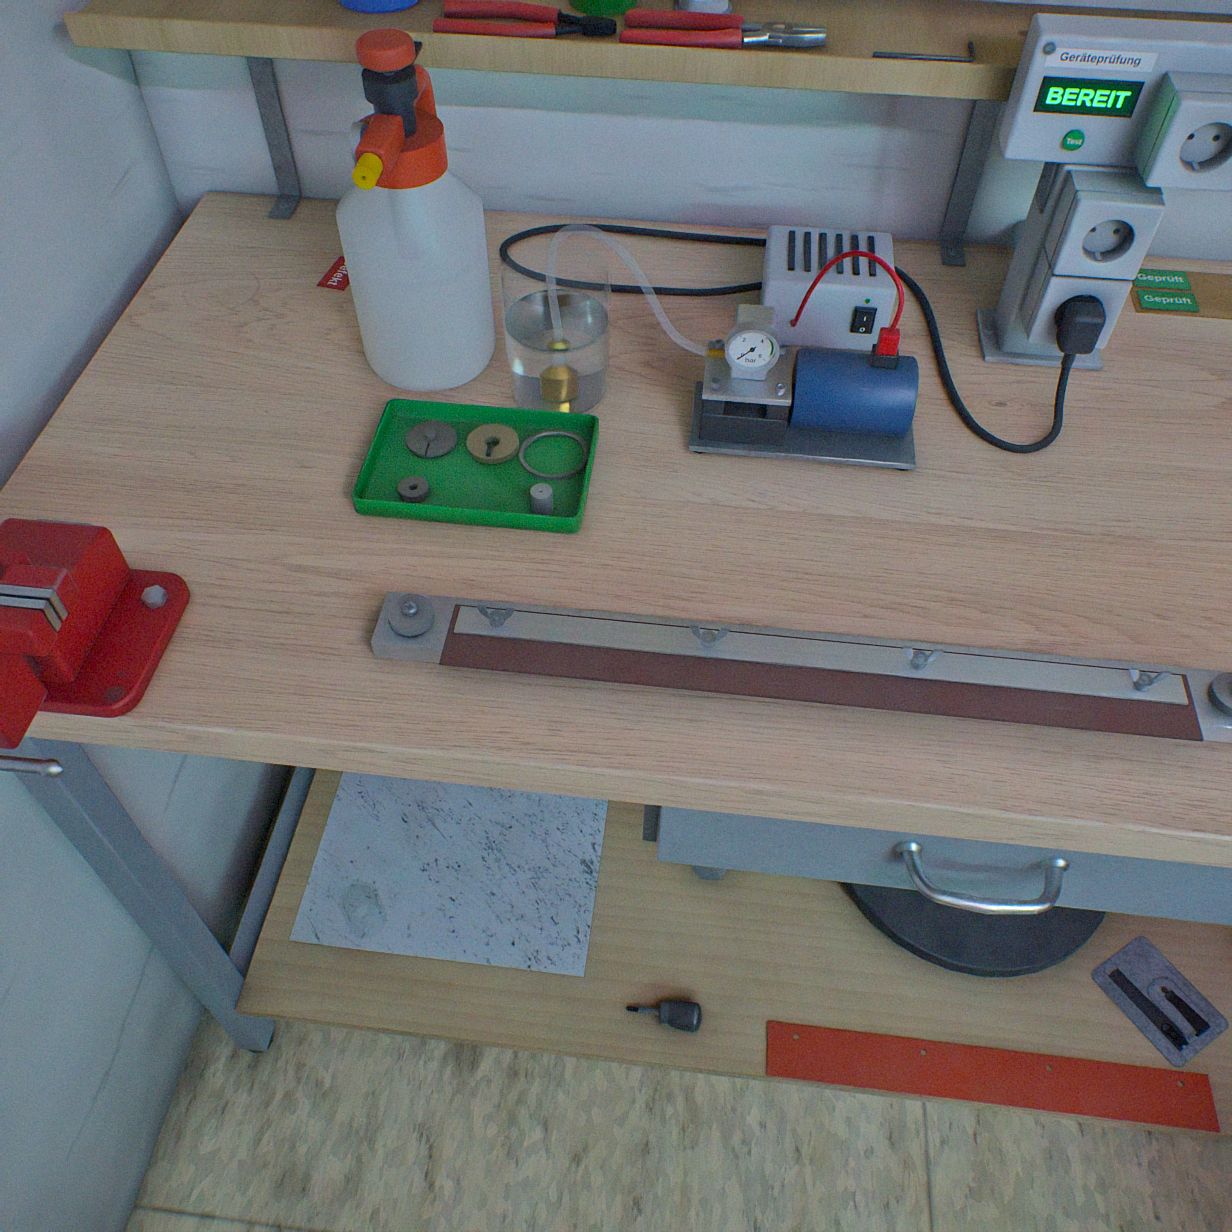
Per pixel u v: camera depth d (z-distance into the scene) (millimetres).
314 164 1181
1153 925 1422
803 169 1119
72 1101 1195
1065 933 1380
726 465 933
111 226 1108
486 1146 1414
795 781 734
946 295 1095
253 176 1201
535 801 1536
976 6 966
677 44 899
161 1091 1414
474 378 1007
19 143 953
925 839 816
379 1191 1380
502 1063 1481
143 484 916
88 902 1189
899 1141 1420
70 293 1049
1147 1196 1380
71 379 1064
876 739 755
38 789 933
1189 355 1033
